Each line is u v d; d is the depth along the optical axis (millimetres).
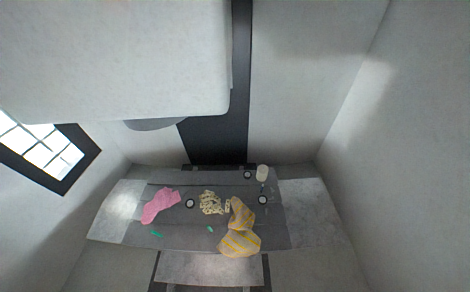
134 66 126
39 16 89
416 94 477
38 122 172
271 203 821
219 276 703
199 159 1348
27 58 111
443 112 391
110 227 800
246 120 1030
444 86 382
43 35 99
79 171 880
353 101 843
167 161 1417
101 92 143
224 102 159
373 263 641
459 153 348
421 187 460
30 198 583
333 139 1073
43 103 149
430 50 411
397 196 557
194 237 672
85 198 895
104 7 91
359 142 806
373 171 700
